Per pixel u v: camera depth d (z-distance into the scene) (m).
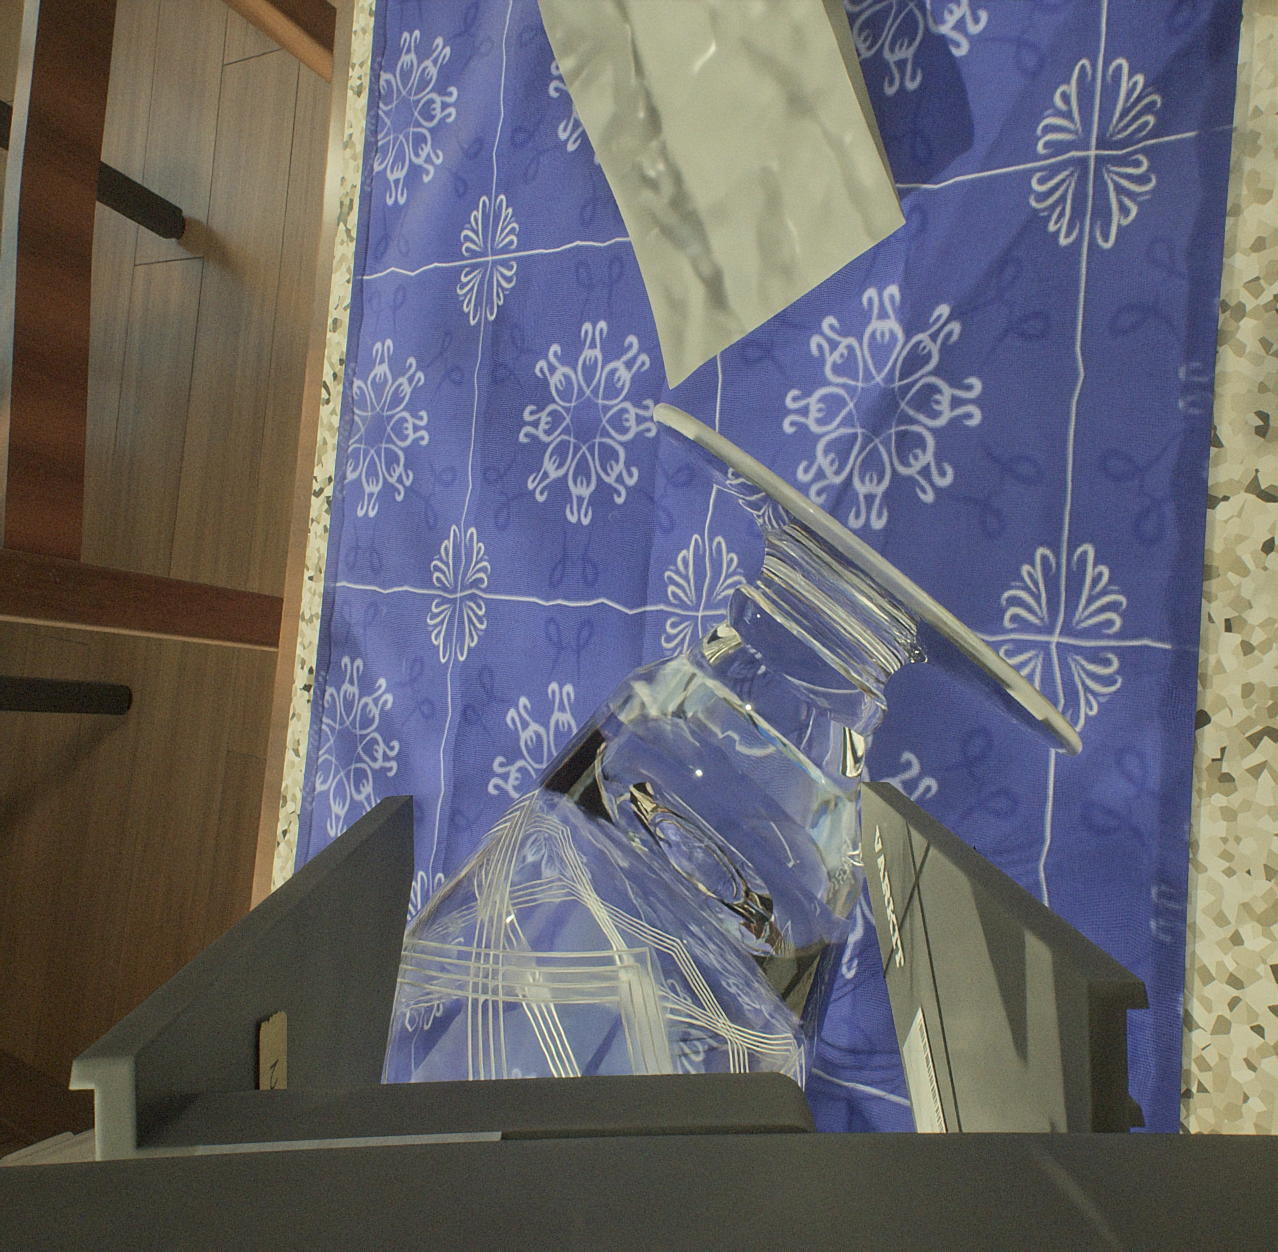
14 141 0.524
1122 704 0.158
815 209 0.187
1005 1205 0.052
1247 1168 0.055
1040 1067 0.083
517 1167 0.056
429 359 0.246
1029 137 0.174
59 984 1.537
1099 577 0.162
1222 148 0.158
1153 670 0.157
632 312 0.215
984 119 0.178
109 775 1.524
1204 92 0.161
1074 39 0.172
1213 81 0.160
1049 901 0.161
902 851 0.124
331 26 0.667
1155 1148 0.057
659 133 0.210
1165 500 0.158
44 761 1.617
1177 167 0.161
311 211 1.397
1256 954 0.147
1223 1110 0.148
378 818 0.133
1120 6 0.168
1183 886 0.152
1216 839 0.151
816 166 0.188
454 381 0.241
